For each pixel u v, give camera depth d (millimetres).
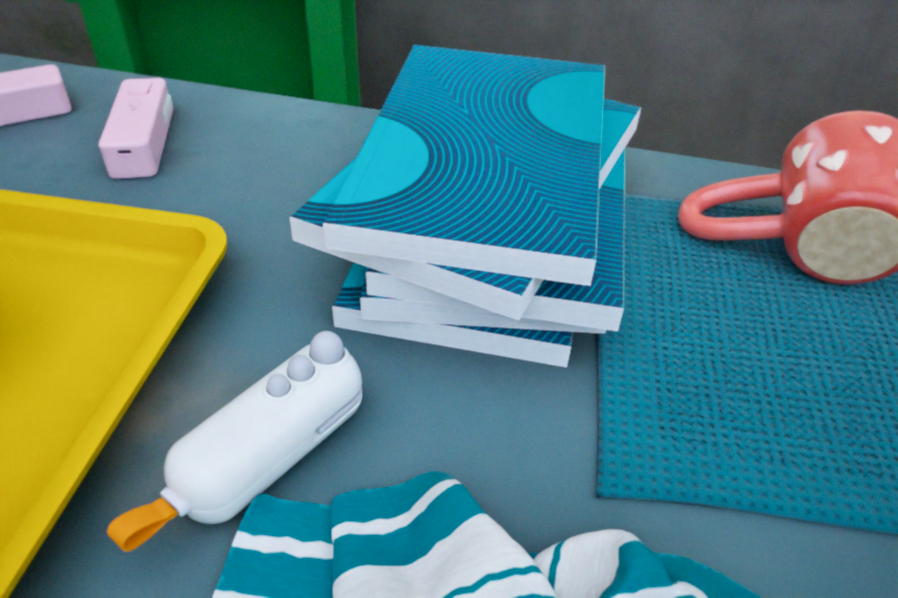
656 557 272
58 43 2059
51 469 328
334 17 1223
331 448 344
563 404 368
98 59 1217
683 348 396
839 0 1517
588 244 340
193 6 1281
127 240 435
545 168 386
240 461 300
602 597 262
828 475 338
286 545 306
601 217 407
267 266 439
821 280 441
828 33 1563
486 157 393
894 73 1583
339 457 341
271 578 295
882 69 1584
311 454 341
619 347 394
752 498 328
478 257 343
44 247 441
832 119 434
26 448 336
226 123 560
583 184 377
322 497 325
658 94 1739
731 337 403
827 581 303
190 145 536
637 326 407
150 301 409
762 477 336
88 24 1178
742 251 459
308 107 582
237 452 300
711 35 1623
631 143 1838
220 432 304
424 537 297
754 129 1738
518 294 336
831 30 1558
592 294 360
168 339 361
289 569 298
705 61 1663
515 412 363
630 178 520
